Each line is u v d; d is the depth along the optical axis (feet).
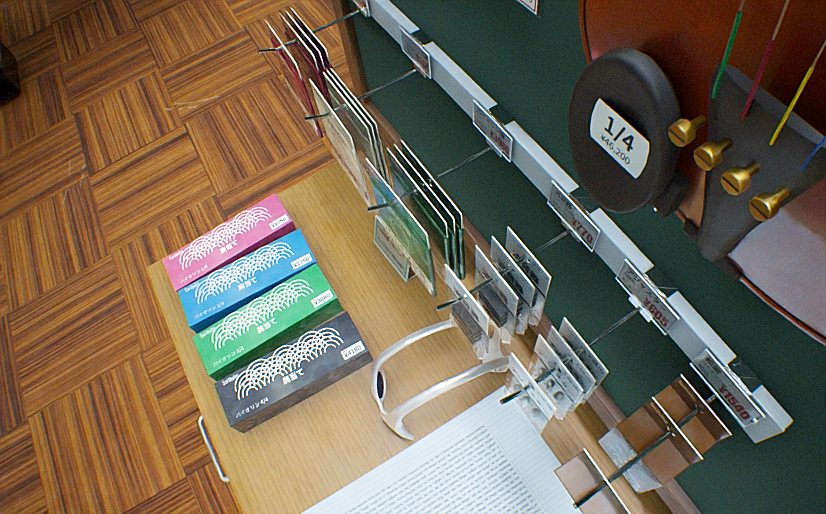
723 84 0.349
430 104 1.986
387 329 2.542
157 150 6.921
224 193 6.427
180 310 2.691
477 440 2.247
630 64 0.457
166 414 5.103
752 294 0.958
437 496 2.147
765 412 1.017
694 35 0.416
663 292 1.174
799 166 0.328
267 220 2.739
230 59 7.709
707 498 1.547
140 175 6.728
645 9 0.460
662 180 0.506
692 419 1.191
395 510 2.133
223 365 2.364
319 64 1.909
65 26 8.778
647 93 0.455
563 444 2.205
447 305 1.322
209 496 4.677
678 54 0.446
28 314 5.830
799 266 0.451
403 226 1.568
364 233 2.821
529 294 1.363
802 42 0.324
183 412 5.101
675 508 1.718
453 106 1.803
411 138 2.425
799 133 0.309
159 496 4.703
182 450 4.911
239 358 2.389
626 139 0.534
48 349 5.576
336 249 2.788
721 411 1.249
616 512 1.111
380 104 2.585
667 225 1.098
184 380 5.270
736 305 1.016
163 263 2.670
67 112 7.555
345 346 2.361
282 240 2.669
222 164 6.667
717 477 1.425
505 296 1.377
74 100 7.678
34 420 5.167
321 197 2.964
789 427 1.033
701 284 1.089
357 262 2.738
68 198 6.670
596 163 0.605
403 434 2.162
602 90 0.525
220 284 2.576
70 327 5.692
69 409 5.202
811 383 0.916
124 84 7.716
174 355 5.417
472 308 1.362
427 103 2.008
